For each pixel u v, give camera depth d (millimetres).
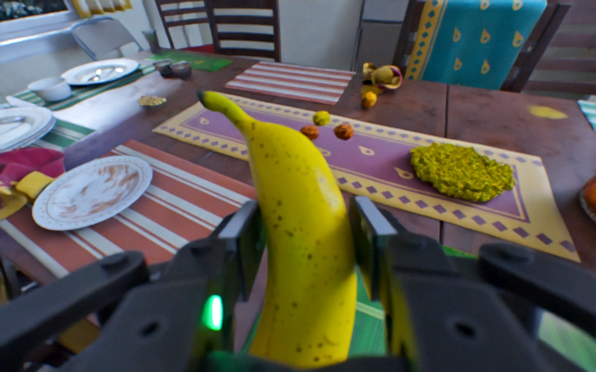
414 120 651
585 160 512
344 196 457
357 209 84
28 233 414
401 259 51
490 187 427
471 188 427
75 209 445
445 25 826
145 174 492
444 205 432
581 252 361
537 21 728
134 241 396
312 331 75
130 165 518
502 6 738
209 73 957
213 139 610
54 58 1731
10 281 698
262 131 92
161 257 374
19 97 836
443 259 50
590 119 625
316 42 2291
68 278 51
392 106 712
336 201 85
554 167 499
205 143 598
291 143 87
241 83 869
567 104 690
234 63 1036
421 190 460
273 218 83
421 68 928
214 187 483
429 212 422
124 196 466
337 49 2250
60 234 411
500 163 478
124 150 586
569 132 588
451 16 803
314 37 2270
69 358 563
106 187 486
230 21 1420
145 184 469
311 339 75
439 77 908
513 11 734
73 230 416
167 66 937
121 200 449
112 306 52
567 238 377
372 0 1852
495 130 604
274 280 83
